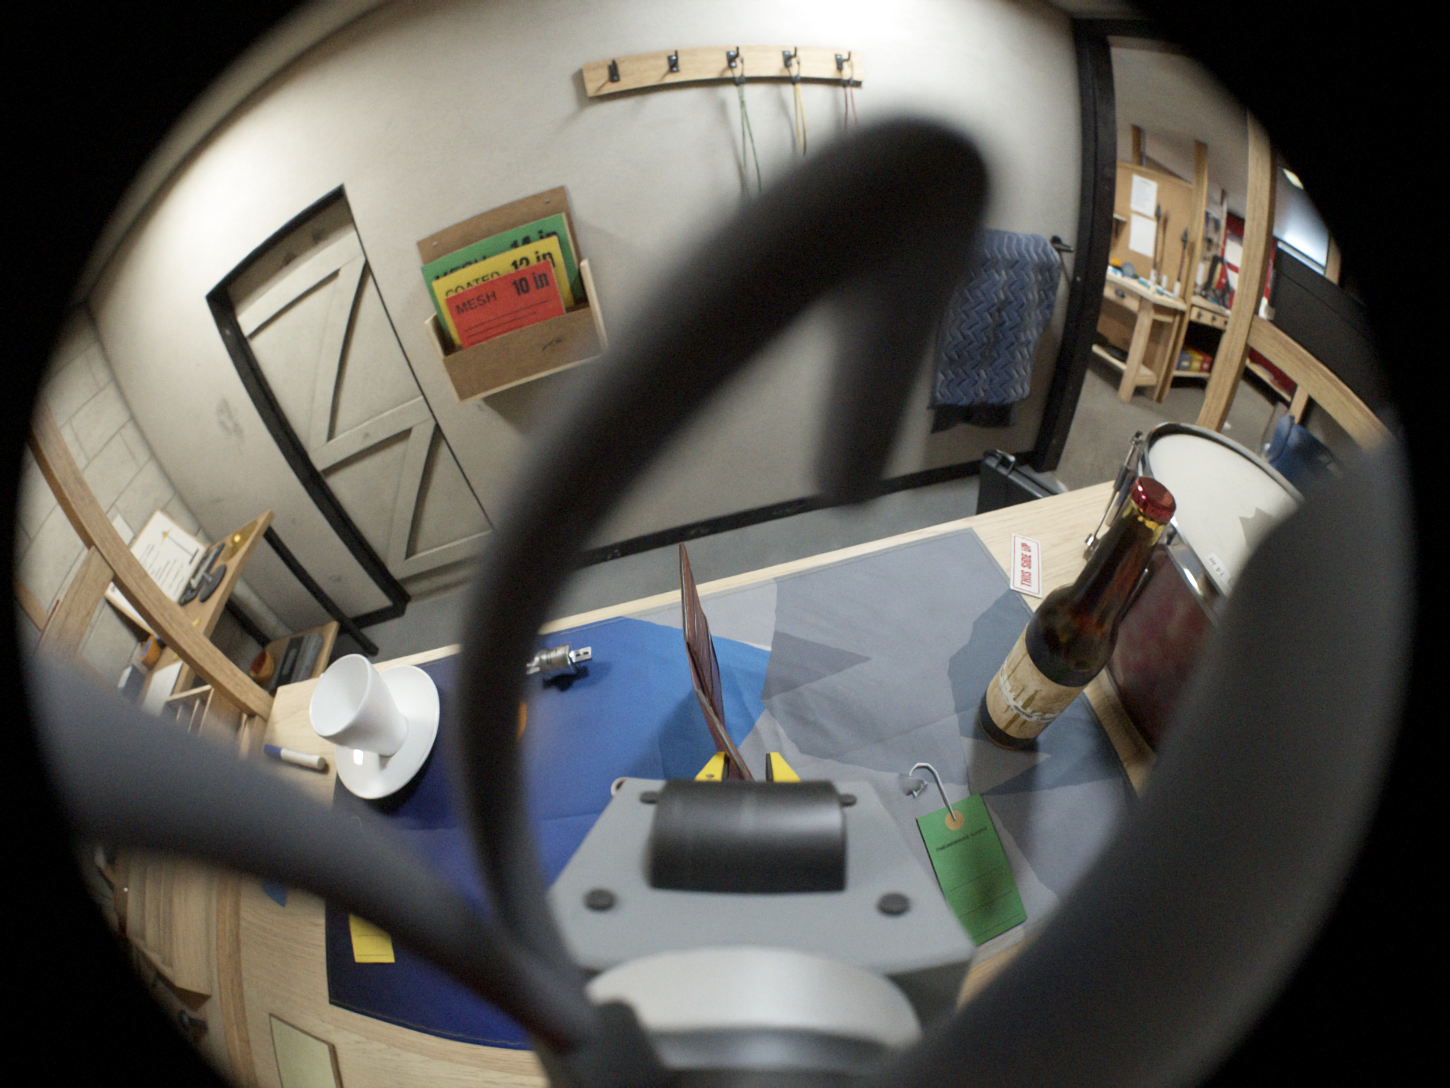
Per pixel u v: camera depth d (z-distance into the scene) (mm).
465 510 1542
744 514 1704
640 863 86
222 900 217
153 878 168
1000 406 1341
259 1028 125
